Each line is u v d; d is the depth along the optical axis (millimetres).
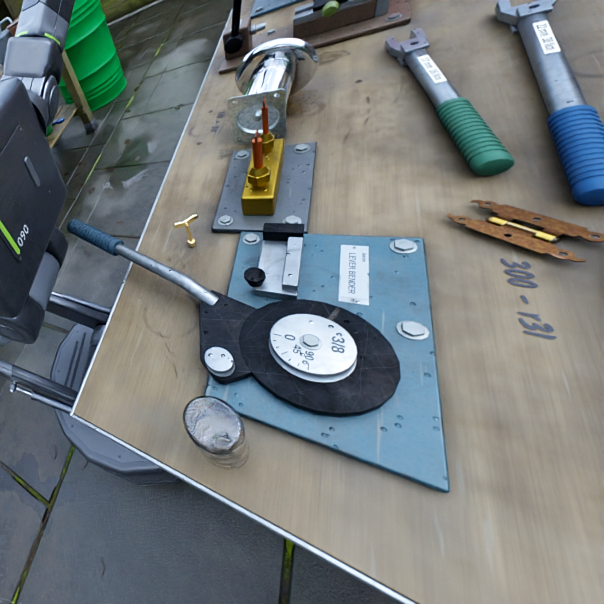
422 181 340
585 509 185
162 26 3263
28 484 1132
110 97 2754
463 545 198
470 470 213
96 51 2513
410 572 201
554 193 279
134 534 901
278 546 754
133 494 959
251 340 309
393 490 224
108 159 2204
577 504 187
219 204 448
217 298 351
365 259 313
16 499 1120
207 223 449
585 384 211
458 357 248
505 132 329
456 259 285
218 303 349
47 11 507
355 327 275
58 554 961
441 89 374
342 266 319
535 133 315
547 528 187
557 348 226
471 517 202
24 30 521
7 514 1104
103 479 1024
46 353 1447
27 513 1074
